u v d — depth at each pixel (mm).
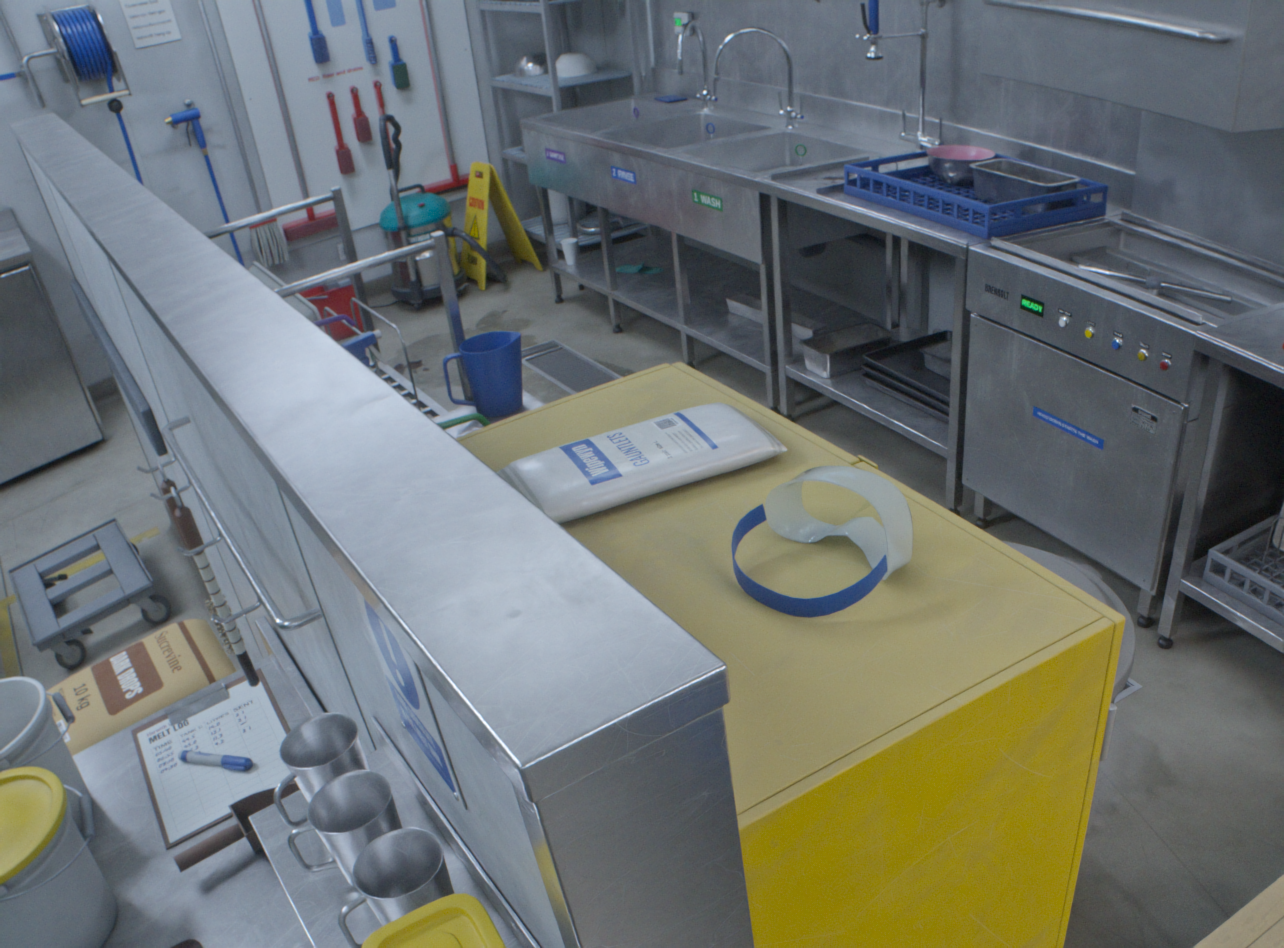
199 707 1540
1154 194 2934
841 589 1046
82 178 1812
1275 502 3094
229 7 3799
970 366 3032
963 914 1160
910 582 1054
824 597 992
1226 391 2597
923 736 923
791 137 3813
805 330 3948
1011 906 1225
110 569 3141
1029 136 3206
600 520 1137
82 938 1207
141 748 1487
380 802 937
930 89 3391
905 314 3953
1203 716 2842
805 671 962
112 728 2028
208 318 1099
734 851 743
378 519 752
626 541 1108
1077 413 2816
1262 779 2687
